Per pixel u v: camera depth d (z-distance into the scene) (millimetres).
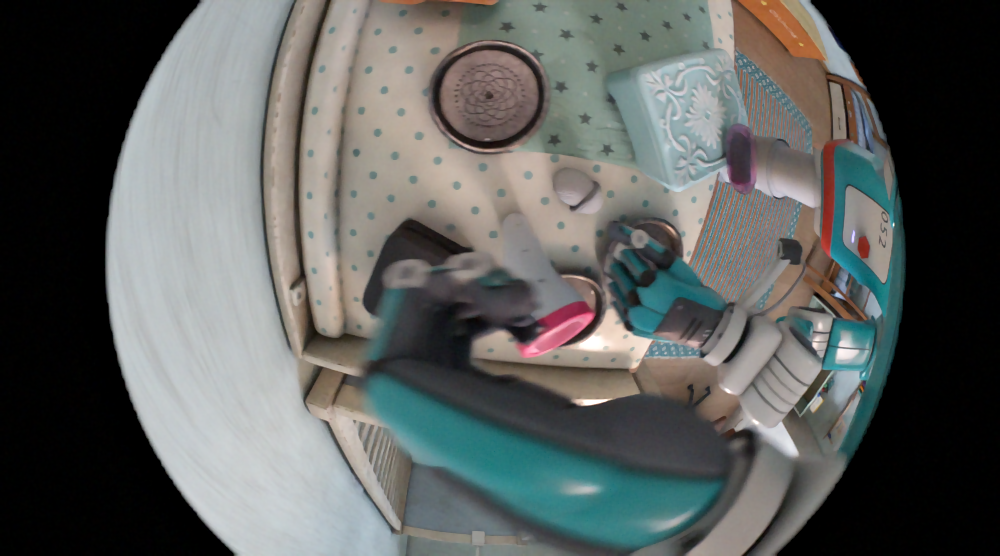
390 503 788
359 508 517
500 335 362
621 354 387
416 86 238
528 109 245
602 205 296
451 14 206
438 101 236
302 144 232
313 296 304
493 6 203
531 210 296
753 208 1199
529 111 246
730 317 139
